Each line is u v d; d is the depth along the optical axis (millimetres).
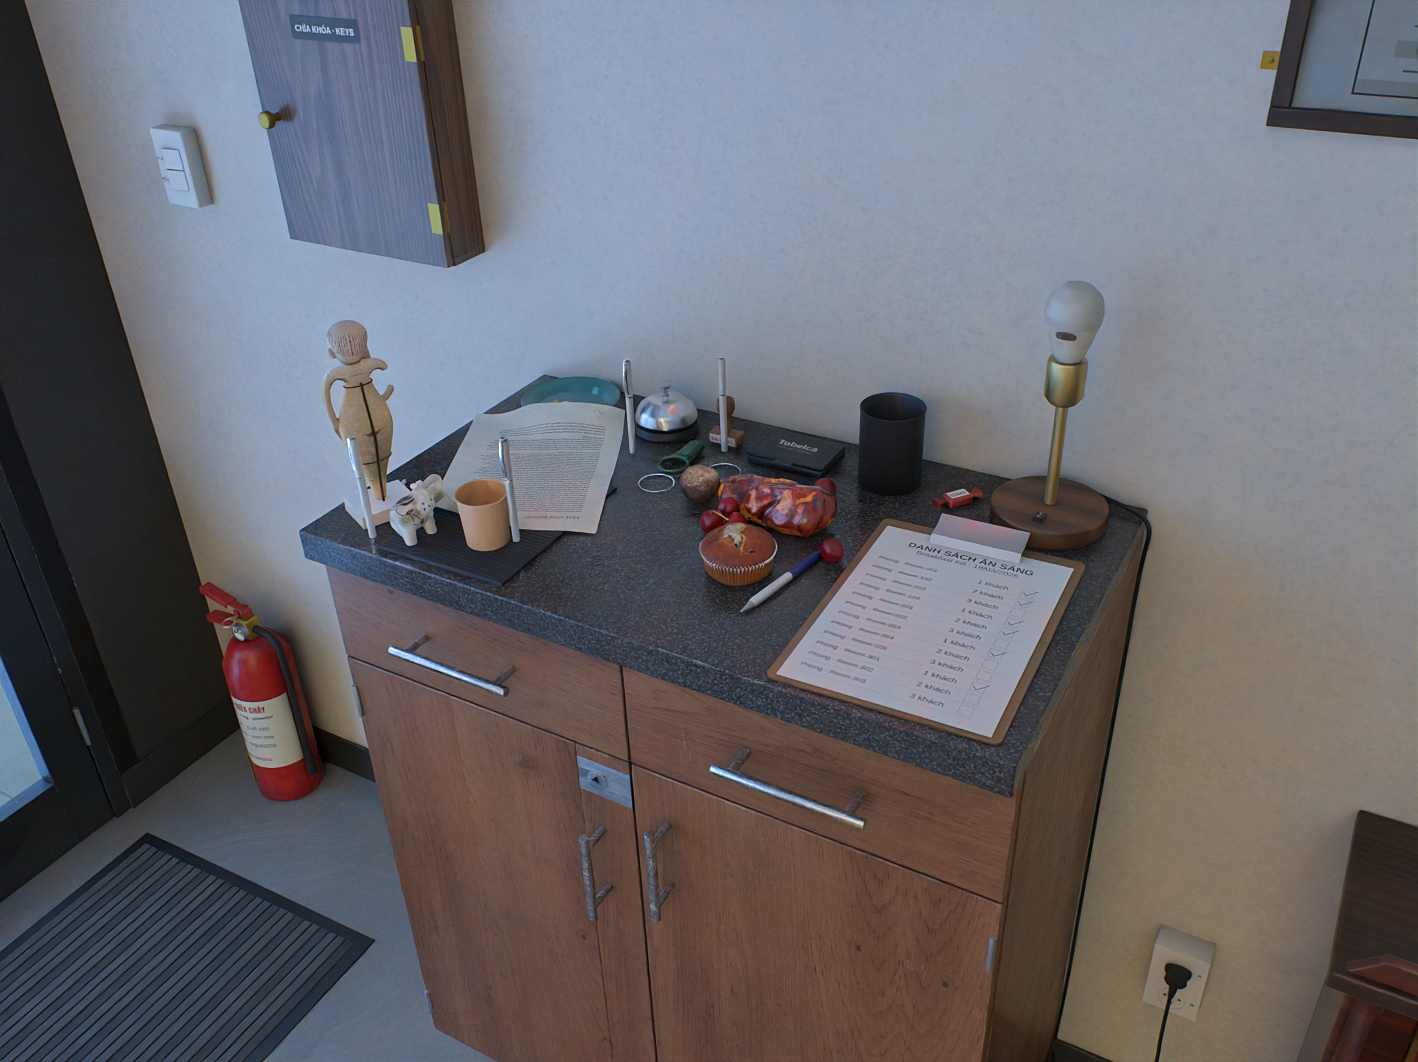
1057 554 1345
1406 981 1244
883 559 1341
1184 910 1679
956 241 1384
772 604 1283
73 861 2434
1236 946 1663
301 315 2006
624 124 1528
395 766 1634
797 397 1594
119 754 2496
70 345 2189
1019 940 1342
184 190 1953
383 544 1401
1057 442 1344
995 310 1400
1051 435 1439
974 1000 1278
